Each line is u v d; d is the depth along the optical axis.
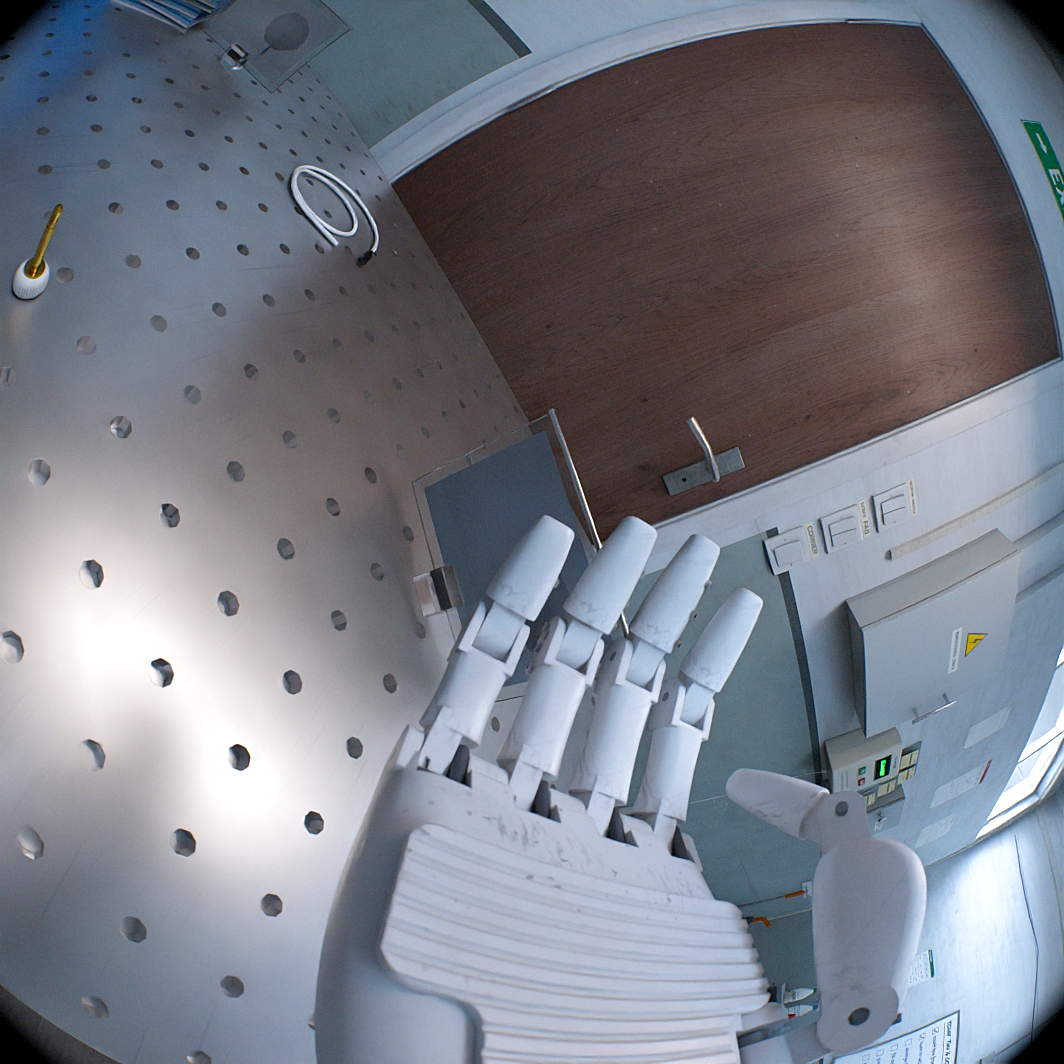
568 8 0.434
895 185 0.470
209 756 0.153
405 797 0.070
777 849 1.400
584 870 0.068
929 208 0.464
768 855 1.432
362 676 0.255
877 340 0.625
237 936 0.114
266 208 0.291
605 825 0.093
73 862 0.072
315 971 0.132
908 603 0.738
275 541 0.233
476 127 0.595
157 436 0.178
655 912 0.060
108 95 0.113
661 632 0.122
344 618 0.262
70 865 0.070
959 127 0.327
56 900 0.054
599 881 0.063
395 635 0.294
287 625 0.221
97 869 0.080
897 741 0.904
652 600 0.124
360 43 0.504
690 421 0.723
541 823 0.078
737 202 0.583
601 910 0.057
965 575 0.677
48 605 0.108
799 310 0.645
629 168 0.595
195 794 0.138
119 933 0.069
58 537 0.119
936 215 0.465
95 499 0.140
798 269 0.611
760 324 0.674
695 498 0.844
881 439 0.699
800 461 0.765
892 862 0.053
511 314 0.757
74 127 0.096
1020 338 0.499
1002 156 0.304
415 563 0.341
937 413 0.642
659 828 0.097
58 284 0.120
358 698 0.246
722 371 0.728
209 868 0.124
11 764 0.068
